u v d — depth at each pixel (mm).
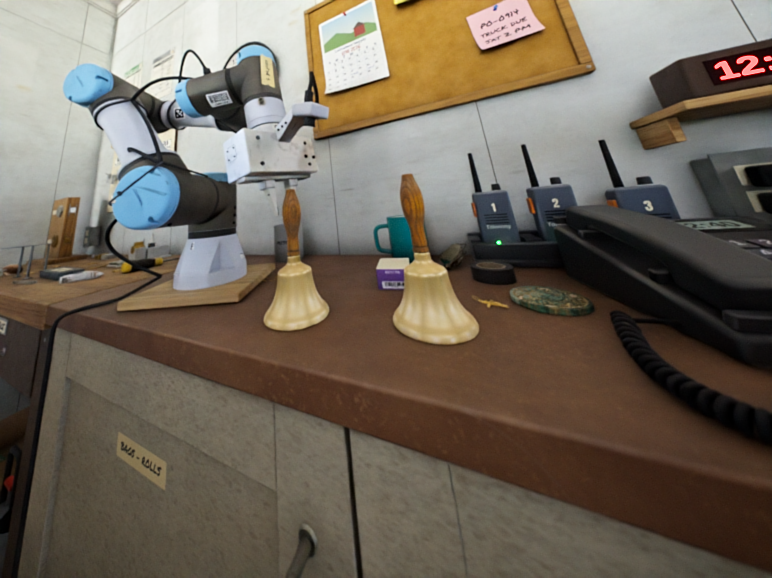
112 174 1323
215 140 981
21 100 1235
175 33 1288
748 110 373
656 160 415
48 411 387
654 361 144
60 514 338
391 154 633
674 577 106
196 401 249
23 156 1207
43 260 1022
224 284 400
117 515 285
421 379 166
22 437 943
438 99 589
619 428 121
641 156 424
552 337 199
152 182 316
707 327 169
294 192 325
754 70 321
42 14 1363
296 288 277
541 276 341
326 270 488
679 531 101
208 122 476
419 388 158
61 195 1302
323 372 183
